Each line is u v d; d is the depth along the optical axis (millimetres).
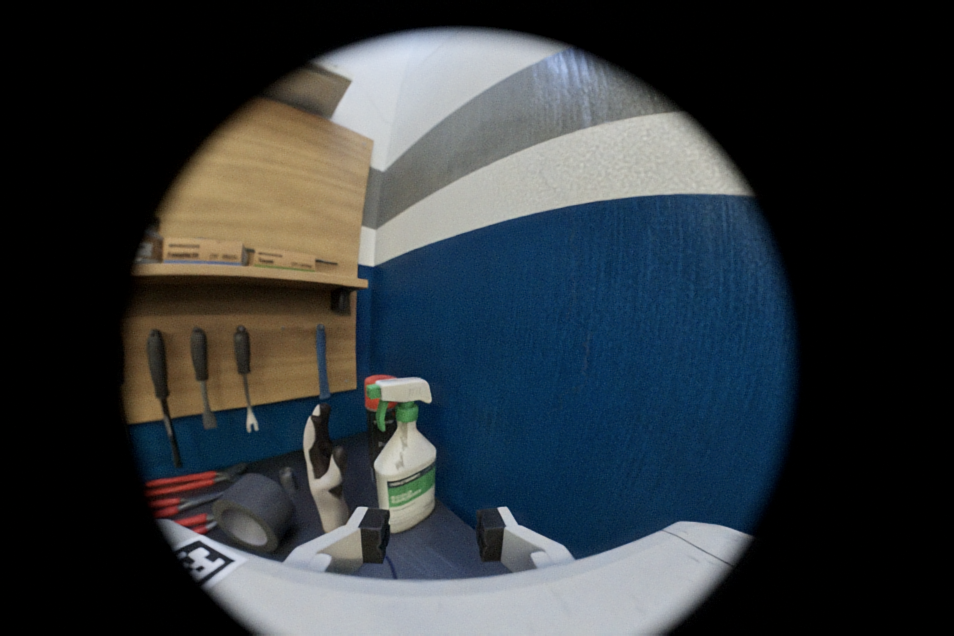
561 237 217
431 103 339
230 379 348
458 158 307
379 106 418
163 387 223
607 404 202
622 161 153
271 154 290
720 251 114
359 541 65
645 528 169
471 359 332
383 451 291
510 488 299
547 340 244
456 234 329
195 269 201
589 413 216
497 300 288
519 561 64
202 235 251
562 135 187
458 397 360
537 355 255
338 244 466
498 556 72
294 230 384
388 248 492
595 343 207
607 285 191
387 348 527
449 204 333
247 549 199
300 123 300
